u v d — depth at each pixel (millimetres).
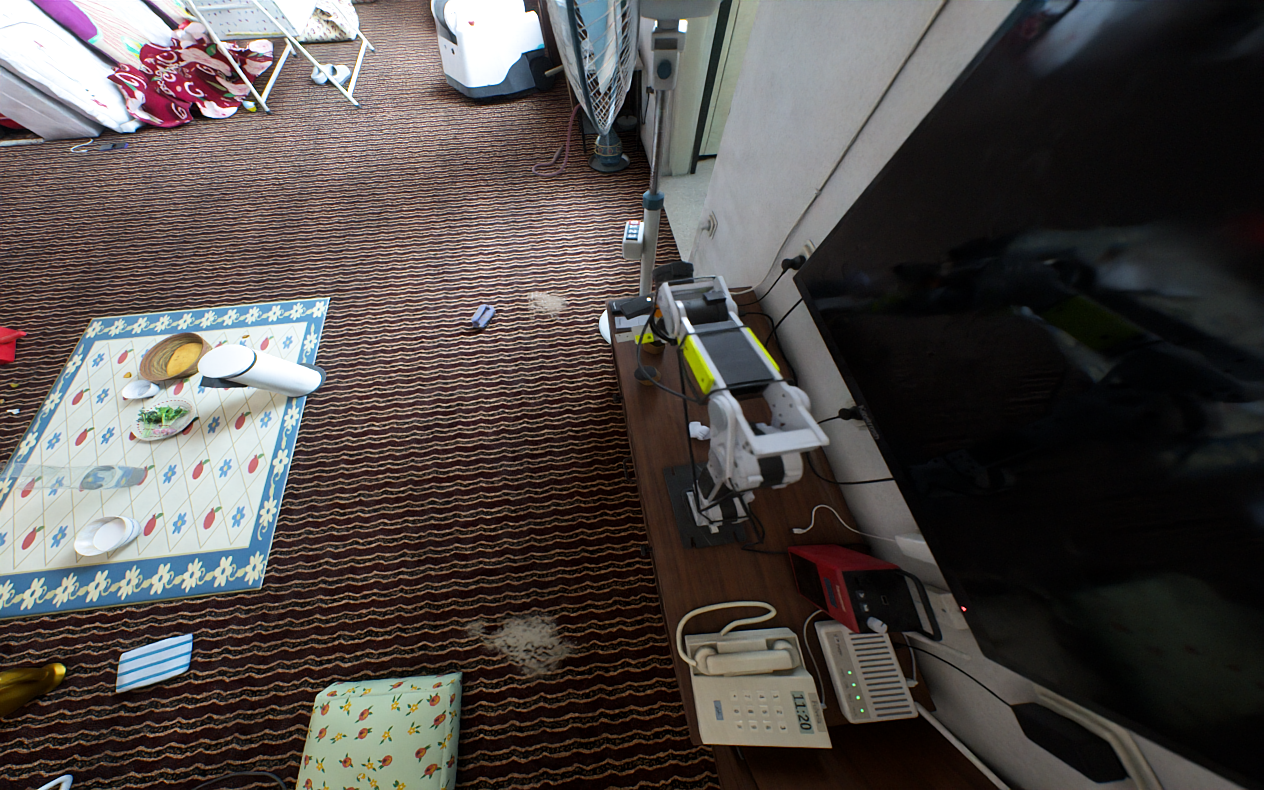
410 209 1763
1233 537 192
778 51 651
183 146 2014
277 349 1408
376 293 1530
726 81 1535
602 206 1760
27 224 1742
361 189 1834
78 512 1142
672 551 623
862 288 424
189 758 883
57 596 1039
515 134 2035
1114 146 208
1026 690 413
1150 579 226
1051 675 295
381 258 1620
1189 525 206
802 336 743
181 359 1366
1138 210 204
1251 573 188
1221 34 169
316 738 829
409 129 2067
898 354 390
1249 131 166
